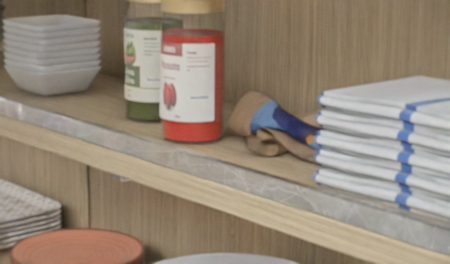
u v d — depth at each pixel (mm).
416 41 1285
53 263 1621
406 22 1293
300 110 1455
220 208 1124
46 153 1988
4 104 1450
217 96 1297
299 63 1444
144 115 1416
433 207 1000
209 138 1300
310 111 1440
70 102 1553
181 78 1275
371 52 1343
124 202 1813
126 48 1413
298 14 1432
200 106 1282
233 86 1555
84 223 1920
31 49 1569
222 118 1451
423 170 1009
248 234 1575
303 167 1192
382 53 1329
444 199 1003
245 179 1087
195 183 1151
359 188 1063
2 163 2125
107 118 1444
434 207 999
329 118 1087
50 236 1725
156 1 1378
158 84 1402
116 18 1756
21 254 1641
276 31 1469
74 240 1726
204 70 1274
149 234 1770
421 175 1013
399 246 940
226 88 1567
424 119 994
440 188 989
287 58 1460
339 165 1081
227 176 1108
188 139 1293
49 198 2003
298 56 1443
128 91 1422
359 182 1072
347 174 1091
